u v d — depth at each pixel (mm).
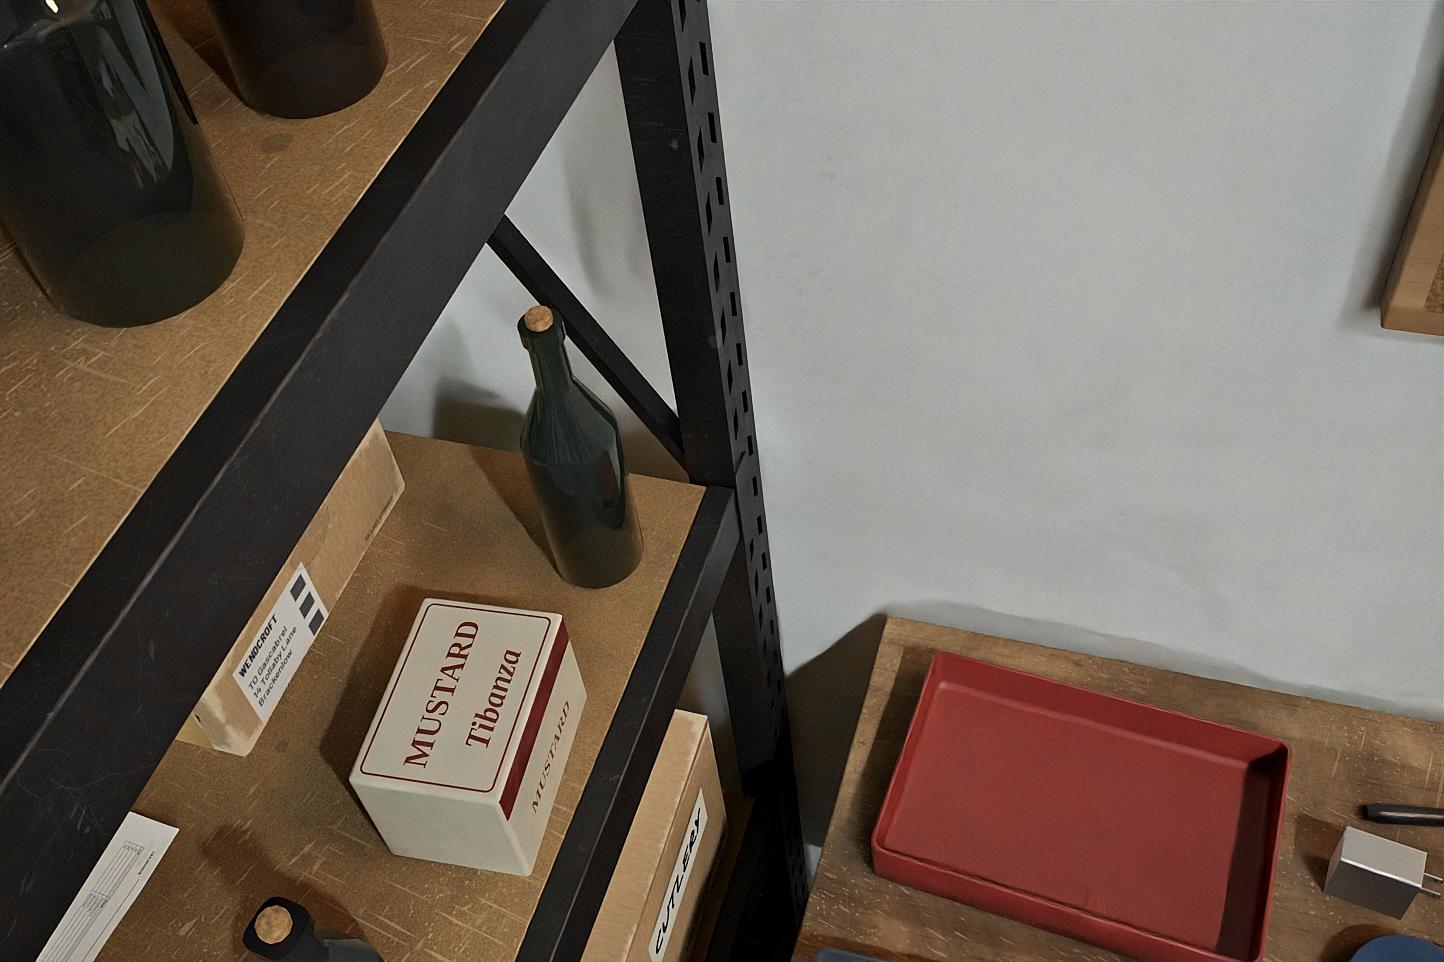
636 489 1112
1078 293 987
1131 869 1118
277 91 619
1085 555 1193
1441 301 863
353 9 660
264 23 660
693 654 1061
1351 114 826
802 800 1686
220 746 985
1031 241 967
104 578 438
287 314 514
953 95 900
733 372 1037
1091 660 1255
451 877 907
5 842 395
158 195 576
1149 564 1176
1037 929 1098
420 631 916
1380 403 976
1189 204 906
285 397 492
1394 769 1155
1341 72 809
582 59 688
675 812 1235
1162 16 817
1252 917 1081
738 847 1442
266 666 991
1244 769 1165
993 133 912
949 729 1219
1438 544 1057
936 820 1164
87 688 418
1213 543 1133
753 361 1143
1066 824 1149
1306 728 1188
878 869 1125
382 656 1030
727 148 989
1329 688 1223
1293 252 908
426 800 844
